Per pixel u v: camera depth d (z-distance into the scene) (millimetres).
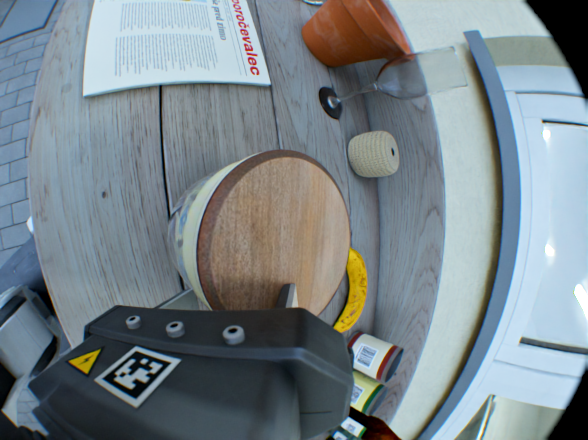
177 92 176
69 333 137
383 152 268
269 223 124
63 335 586
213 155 206
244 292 119
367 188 364
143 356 54
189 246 126
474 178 234
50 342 278
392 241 380
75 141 132
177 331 61
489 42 104
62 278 136
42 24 338
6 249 522
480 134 201
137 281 176
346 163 325
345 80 319
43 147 114
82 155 138
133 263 173
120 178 160
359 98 345
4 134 438
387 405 398
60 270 134
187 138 189
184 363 51
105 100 140
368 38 181
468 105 201
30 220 494
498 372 225
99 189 151
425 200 305
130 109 155
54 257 131
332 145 302
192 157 195
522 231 210
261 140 234
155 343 59
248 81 211
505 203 174
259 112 229
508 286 176
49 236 127
